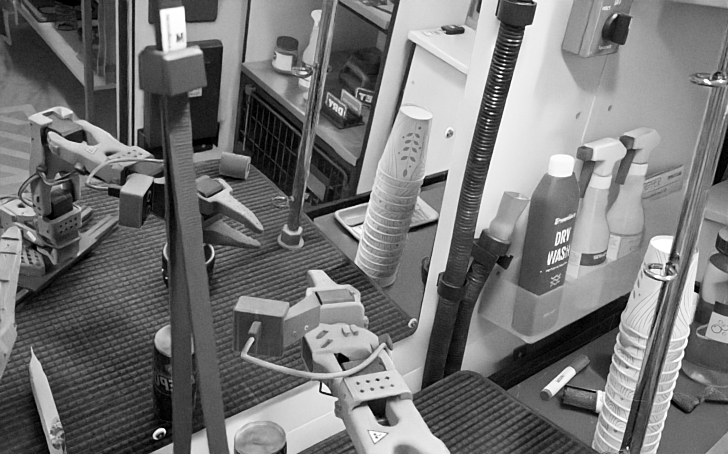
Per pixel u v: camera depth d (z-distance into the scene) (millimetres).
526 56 866
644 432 748
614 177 1170
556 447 900
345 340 602
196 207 306
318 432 957
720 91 594
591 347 1230
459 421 936
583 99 996
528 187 1012
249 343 557
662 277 639
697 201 634
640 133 1061
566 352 1200
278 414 886
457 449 890
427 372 1029
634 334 862
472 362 1145
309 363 601
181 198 297
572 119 1002
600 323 1245
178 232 310
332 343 598
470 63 806
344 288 653
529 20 768
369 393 539
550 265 985
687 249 654
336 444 888
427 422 932
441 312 974
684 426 1051
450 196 902
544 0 838
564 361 1189
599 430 953
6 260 464
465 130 858
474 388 1003
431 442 505
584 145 1006
